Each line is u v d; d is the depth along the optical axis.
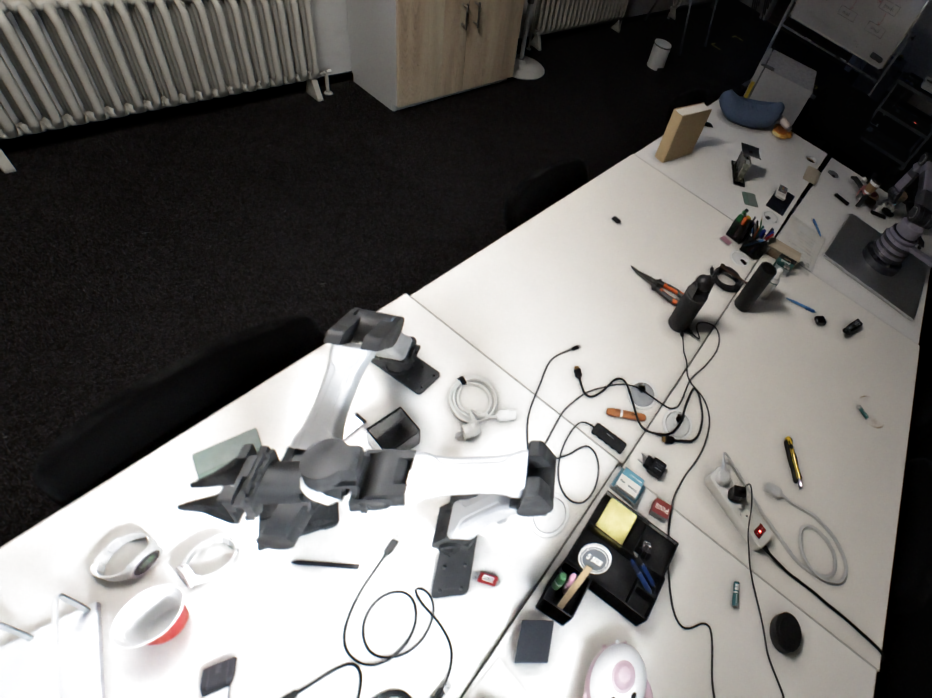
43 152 2.025
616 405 1.427
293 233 2.184
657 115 4.163
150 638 0.819
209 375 1.078
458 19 2.913
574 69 4.190
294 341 1.198
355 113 2.852
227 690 0.807
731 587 1.183
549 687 0.944
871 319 2.129
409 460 0.792
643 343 1.616
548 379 1.406
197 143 2.324
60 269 1.756
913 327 2.243
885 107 4.999
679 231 2.090
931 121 6.963
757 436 1.511
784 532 1.333
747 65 5.823
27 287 1.682
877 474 1.577
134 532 0.898
